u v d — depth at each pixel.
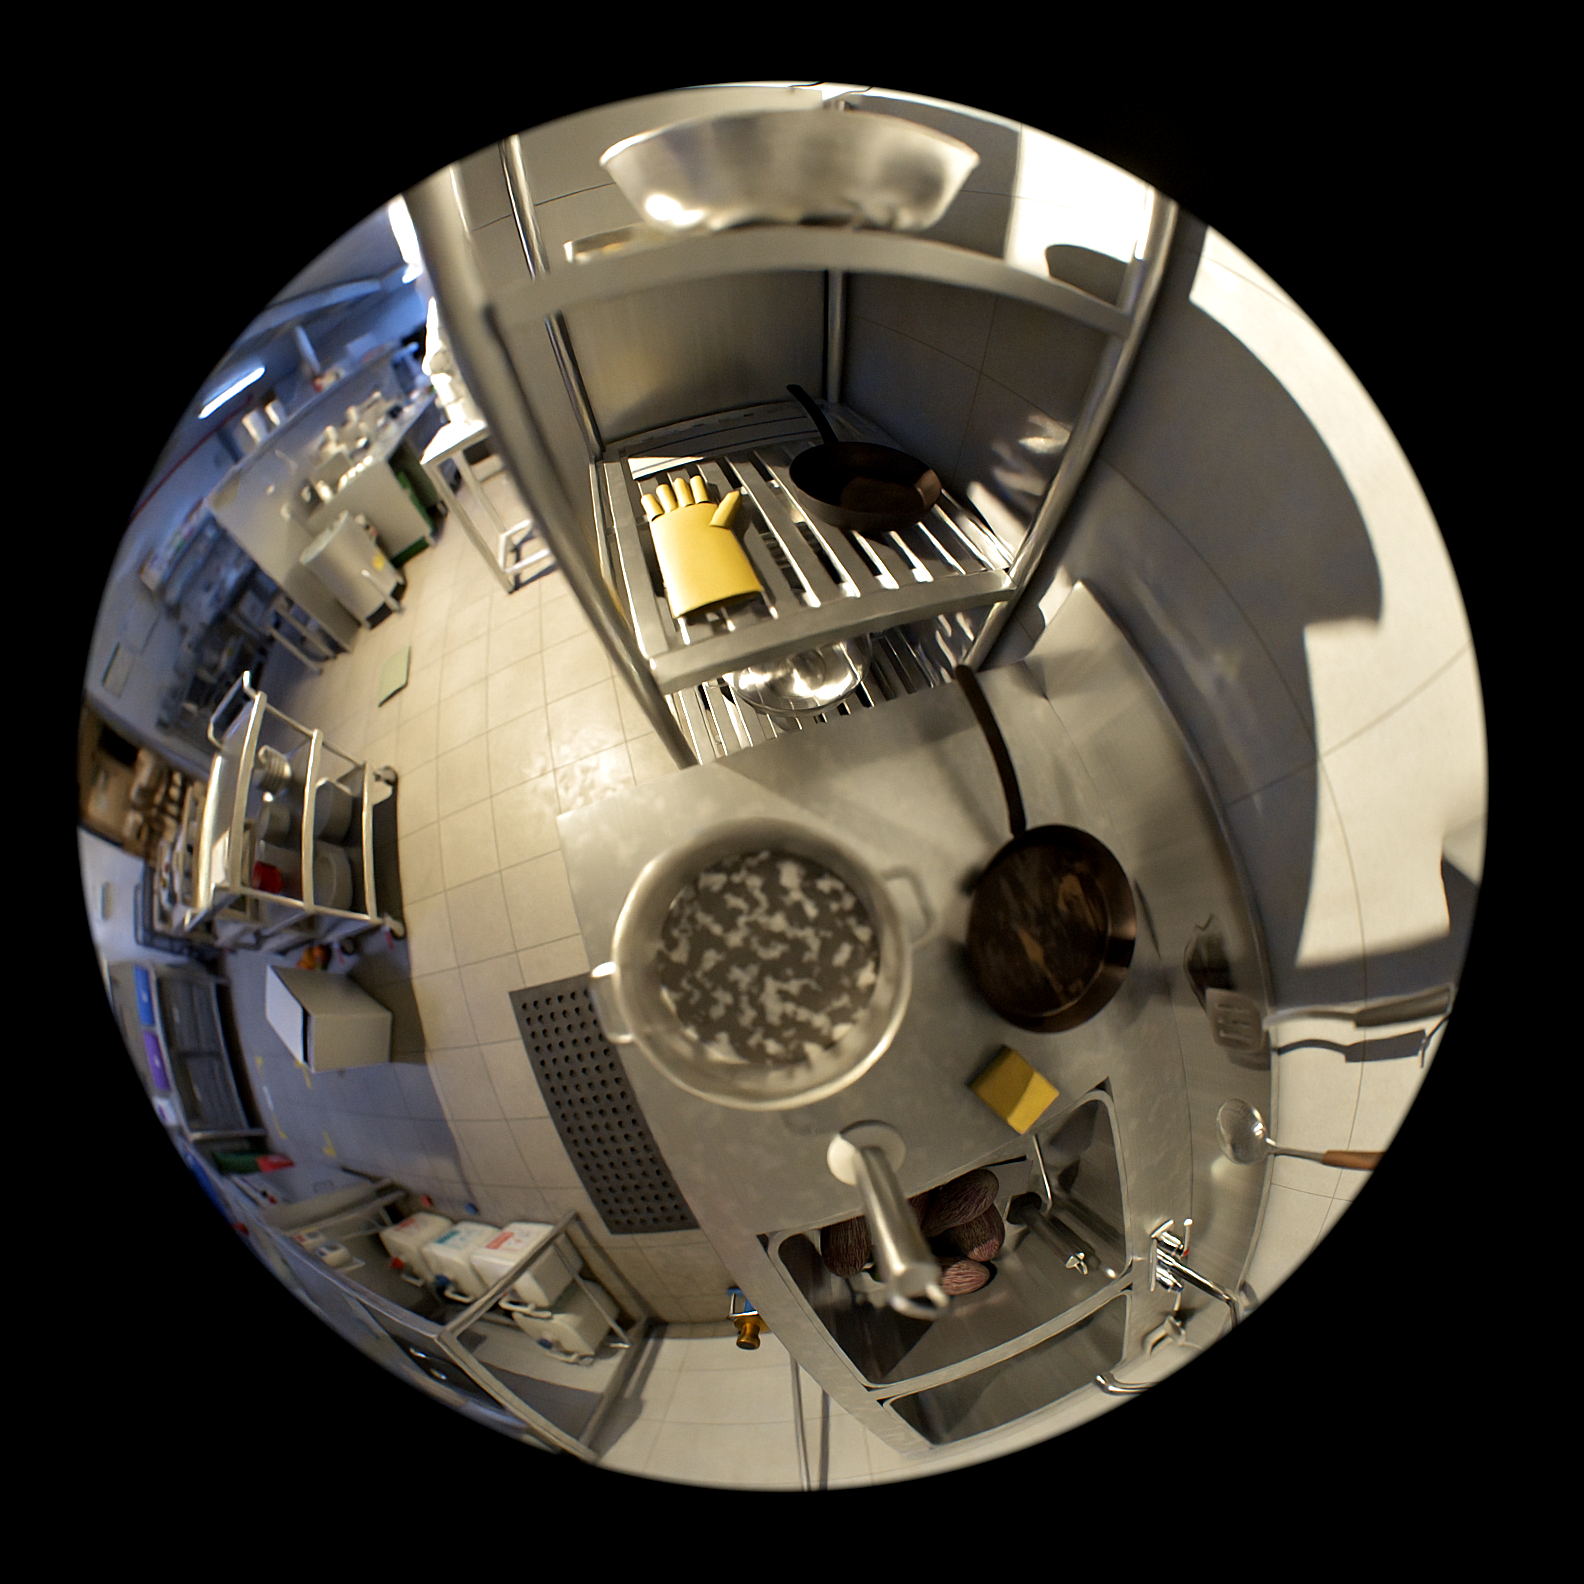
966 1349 0.217
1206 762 0.324
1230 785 0.295
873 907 0.424
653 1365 0.464
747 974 0.445
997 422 0.403
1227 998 0.236
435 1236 0.677
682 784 0.524
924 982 0.440
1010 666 0.570
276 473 0.802
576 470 0.705
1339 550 0.090
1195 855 0.346
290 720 0.873
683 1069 0.326
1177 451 0.204
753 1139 0.384
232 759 0.653
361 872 1.171
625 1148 1.044
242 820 0.588
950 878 0.477
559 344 0.406
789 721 1.037
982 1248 0.425
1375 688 0.096
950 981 0.438
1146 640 0.361
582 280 0.096
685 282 0.392
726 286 0.420
